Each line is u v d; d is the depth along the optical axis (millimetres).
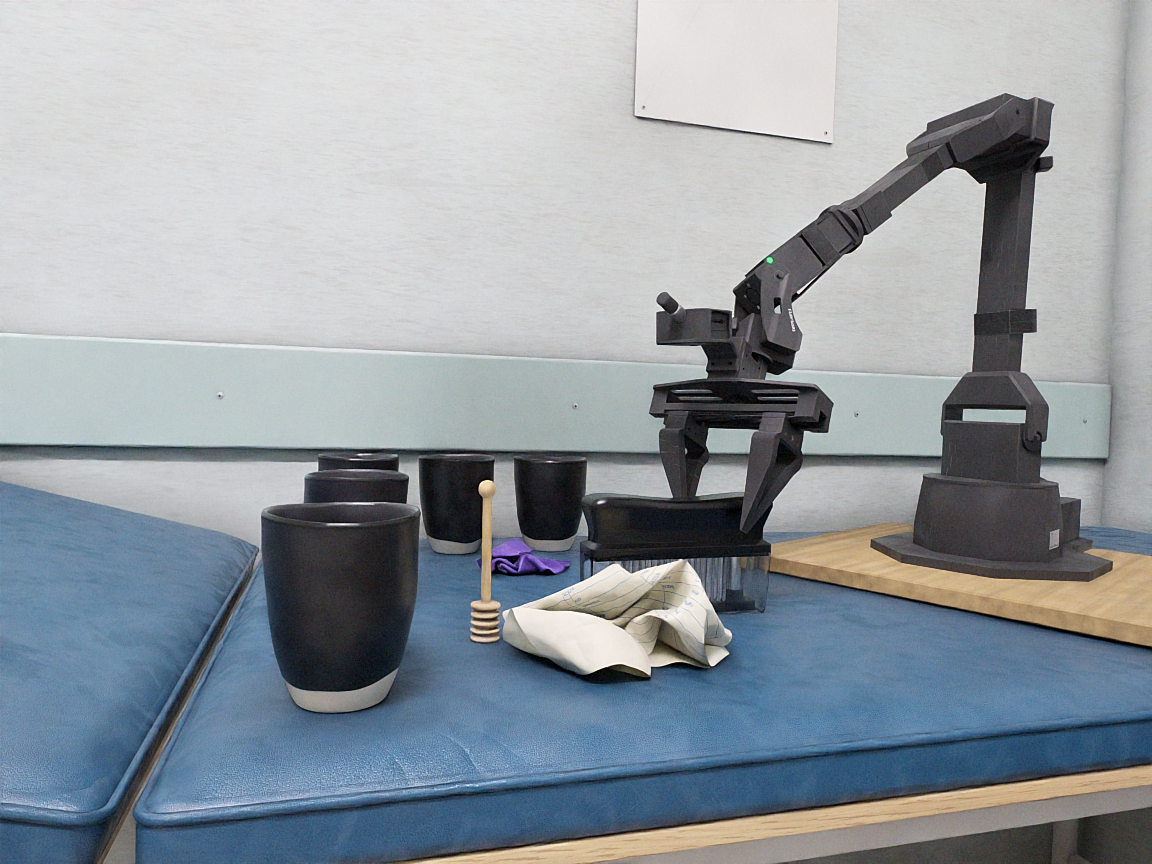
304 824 338
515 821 364
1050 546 753
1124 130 1251
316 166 922
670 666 498
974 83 1172
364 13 929
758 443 601
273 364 906
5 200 837
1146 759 474
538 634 480
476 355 972
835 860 1166
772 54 1074
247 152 901
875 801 424
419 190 956
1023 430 760
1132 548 1008
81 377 852
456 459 813
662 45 1029
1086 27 1225
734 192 1072
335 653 392
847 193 1121
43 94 843
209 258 895
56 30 843
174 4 873
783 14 1075
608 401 1020
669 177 1045
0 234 838
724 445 1069
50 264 852
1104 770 470
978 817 474
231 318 904
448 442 965
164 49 873
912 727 433
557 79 997
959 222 1176
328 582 386
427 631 561
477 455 889
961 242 1178
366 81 933
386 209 946
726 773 394
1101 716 462
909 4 1135
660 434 660
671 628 521
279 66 906
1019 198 778
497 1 972
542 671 481
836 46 1100
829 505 1136
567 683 461
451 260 970
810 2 1086
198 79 883
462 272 975
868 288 1137
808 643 555
